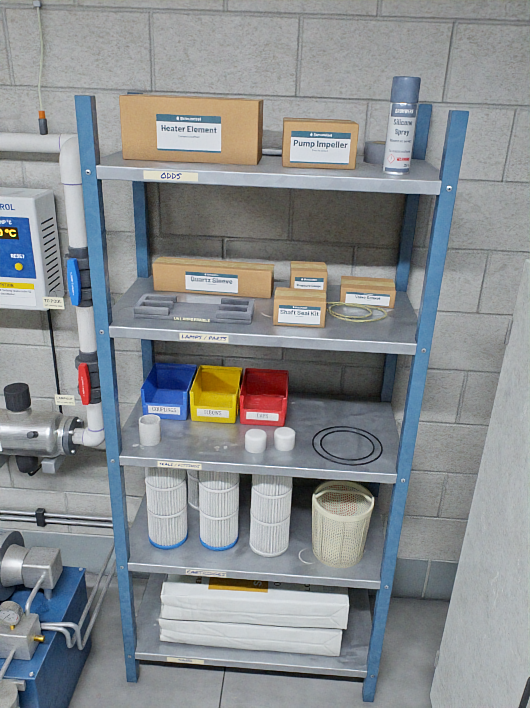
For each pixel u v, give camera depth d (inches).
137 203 68.98
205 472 68.89
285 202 70.00
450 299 73.56
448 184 50.69
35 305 69.69
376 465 64.57
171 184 69.99
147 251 71.37
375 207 69.59
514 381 51.14
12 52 65.25
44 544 94.16
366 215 70.03
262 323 60.34
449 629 66.08
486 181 67.77
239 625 76.14
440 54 62.71
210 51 63.97
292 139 54.14
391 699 78.26
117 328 58.24
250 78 64.80
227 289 67.28
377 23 61.91
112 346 59.75
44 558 70.37
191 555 72.20
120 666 81.25
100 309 57.45
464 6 60.80
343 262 72.51
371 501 70.46
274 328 59.24
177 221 71.74
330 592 75.54
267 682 79.85
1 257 67.46
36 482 89.23
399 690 79.47
